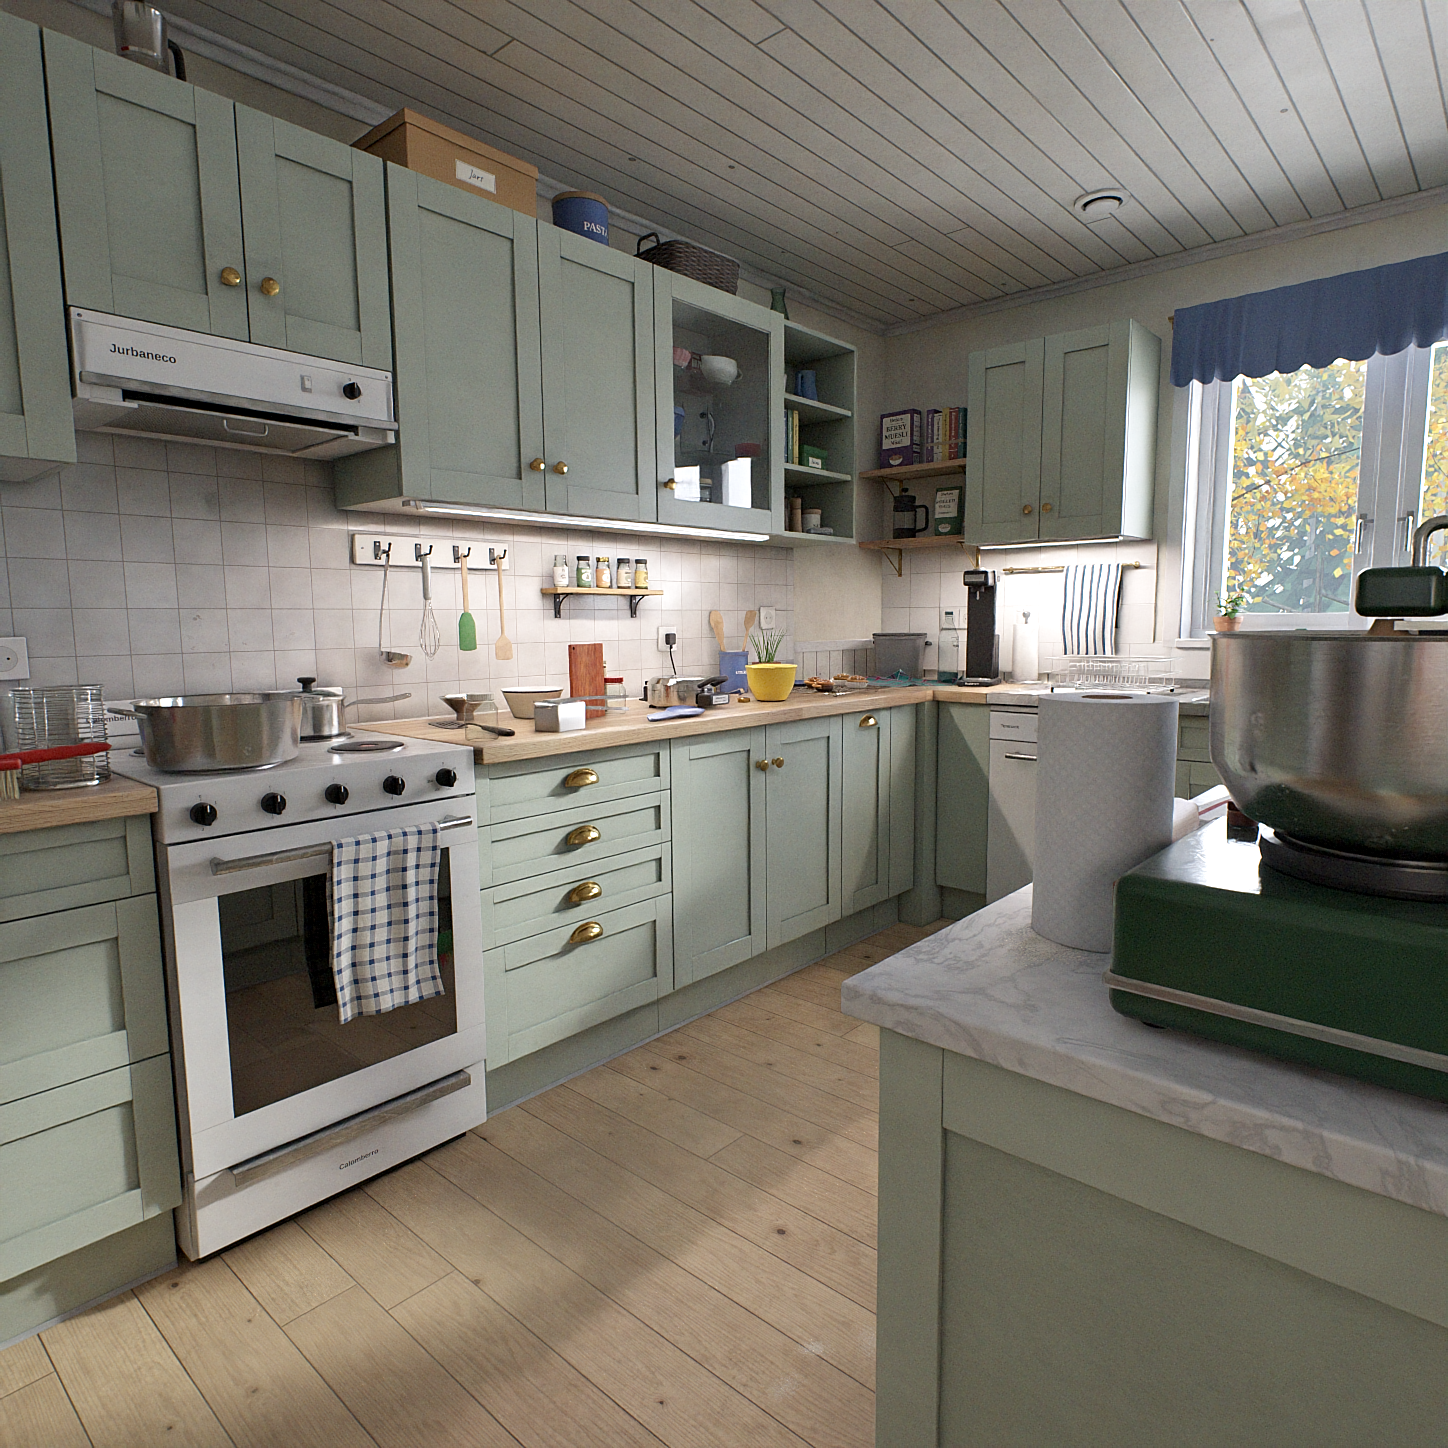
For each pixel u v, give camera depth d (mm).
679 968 2529
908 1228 768
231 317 1790
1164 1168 623
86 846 1474
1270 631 788
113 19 1743
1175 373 3263
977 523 3532
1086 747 829
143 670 2010
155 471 2000
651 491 2650
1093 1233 670
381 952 1762
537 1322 1534
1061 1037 675
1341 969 589
